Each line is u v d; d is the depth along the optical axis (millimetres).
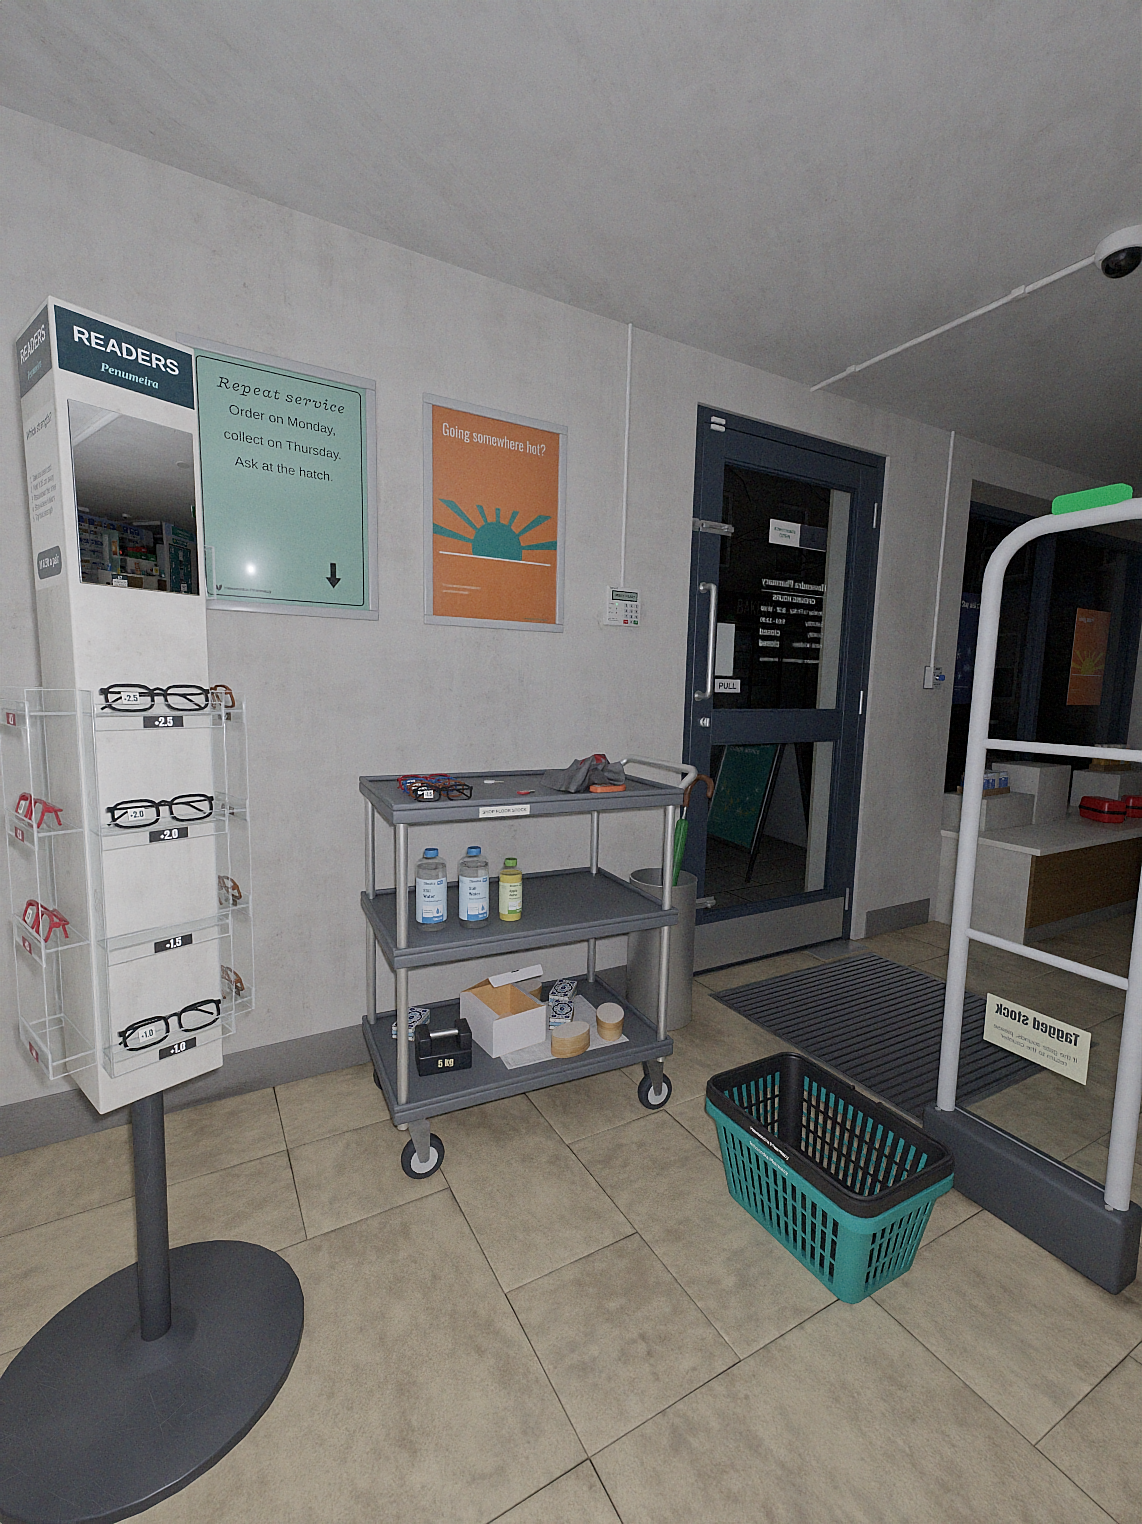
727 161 1535
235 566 1742
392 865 2036
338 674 1898
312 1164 1627
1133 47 1266
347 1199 1521
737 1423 1083
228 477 1713
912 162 1532
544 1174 1608
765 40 1255
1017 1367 1187
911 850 3301
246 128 1480
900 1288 1331
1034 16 1209
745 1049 2181
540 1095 1913
